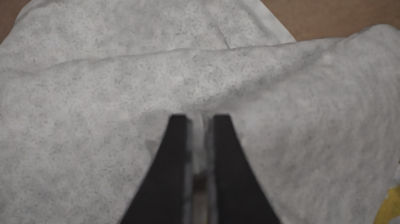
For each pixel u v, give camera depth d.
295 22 0.249
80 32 0.249
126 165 0.219
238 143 0.094
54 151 0.223
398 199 0.224
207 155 0.096
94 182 0.221
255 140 0.129
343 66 0.174
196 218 0.125
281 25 0.247
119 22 0.248
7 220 0.221
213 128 0.100
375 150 0.189
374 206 0.205
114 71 0.218
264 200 0.079
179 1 0.227
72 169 0.223
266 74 0.223
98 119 0.220
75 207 0.221
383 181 0.203
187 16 0.224
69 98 0.218
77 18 0.250
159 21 0.229
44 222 0.221
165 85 0.216
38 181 0.223
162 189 0.082
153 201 0.079
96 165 0.221
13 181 0.223
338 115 0.155
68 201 0.222
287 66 0.225
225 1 0.250
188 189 0.083
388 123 0.189
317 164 0.163
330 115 0.152
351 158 0.177
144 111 0.218
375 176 0.197
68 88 0.218
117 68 0.218
